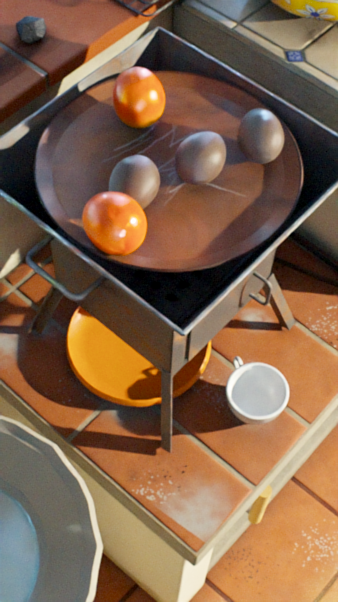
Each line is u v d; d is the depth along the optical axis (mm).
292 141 1069
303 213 1008
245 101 1113
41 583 1077
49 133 1069
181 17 1341
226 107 1111
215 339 1381
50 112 1086
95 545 1063
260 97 1112
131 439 1281
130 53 1149
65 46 1203
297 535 1708
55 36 1215
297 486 1767
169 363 1151
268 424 1299
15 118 1205
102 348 1360
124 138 1075
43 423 1301
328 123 1266
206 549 1213
